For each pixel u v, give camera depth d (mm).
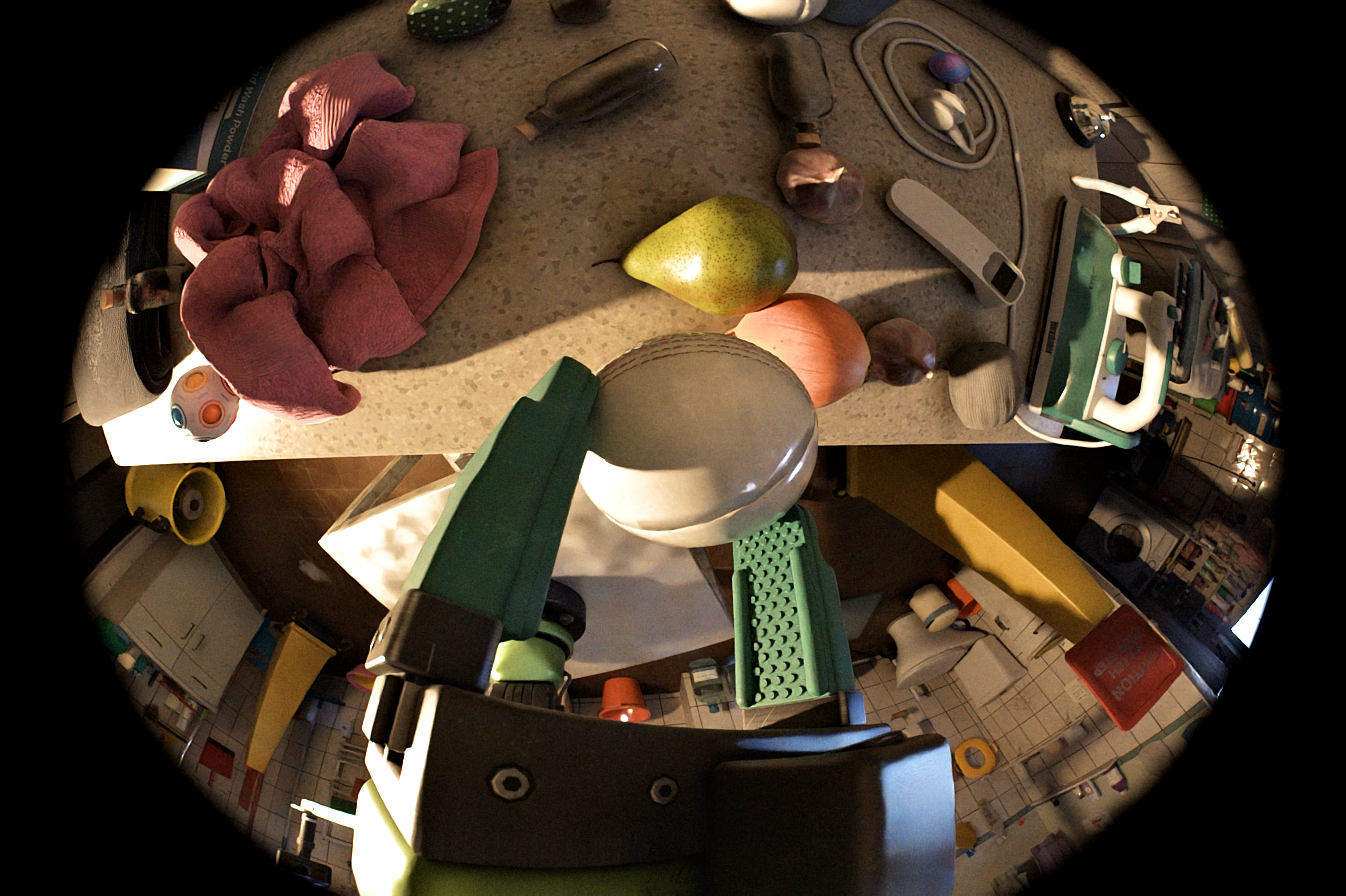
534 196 194
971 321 275
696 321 251
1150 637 354
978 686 1629
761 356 99
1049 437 311
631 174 196
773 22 118
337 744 1298
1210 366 418
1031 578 616
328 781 1032
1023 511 739
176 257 124
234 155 99
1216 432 1052
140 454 190
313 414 197
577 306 235
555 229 208
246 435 226
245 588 1301
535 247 212
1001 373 244
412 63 115
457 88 139
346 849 660
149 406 175
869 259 241
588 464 99
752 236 161
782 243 168
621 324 246
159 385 150
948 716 1753
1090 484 1923
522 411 68
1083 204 213
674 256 179
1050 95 138
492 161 168
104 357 95
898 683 1741
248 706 1119
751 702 91
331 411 203
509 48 127
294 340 160
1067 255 226
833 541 1621
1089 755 773
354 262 170
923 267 247
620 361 99
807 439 98
